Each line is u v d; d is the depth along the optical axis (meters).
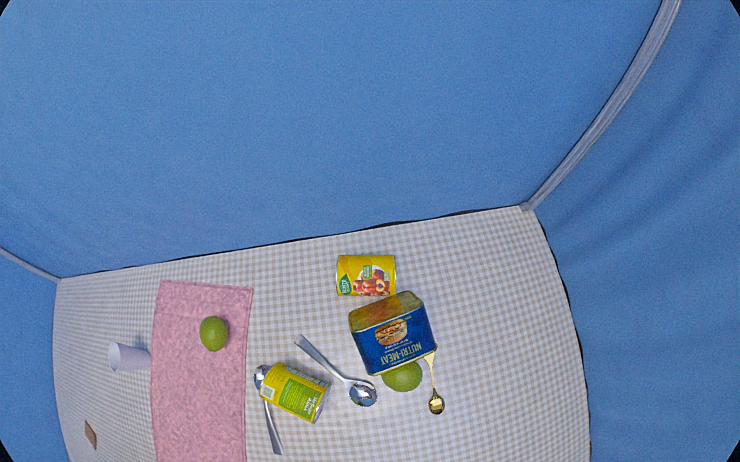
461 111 0.264
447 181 0.401
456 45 0.186
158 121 0.187
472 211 0.894
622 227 0.274
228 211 0.370
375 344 0.326
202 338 0.363
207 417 0.337
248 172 0.303
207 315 0.435
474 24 0.163
